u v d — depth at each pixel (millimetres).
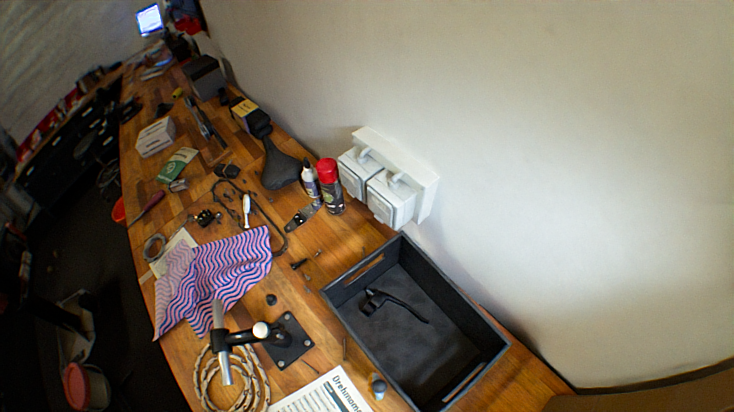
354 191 554
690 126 115
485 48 254
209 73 1030
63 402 811
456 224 514
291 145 885
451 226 532
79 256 1552
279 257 661
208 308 582
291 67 641
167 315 541
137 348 1204
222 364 398
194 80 991
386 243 516
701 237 139
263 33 636
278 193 773
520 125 283
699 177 124
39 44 856
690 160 128
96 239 1652
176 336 538
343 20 389
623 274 254
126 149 972
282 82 747
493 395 466
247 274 634
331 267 645
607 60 157
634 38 122
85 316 1253
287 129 977
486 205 415
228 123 986
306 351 533
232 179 812
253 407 454
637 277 235
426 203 511
